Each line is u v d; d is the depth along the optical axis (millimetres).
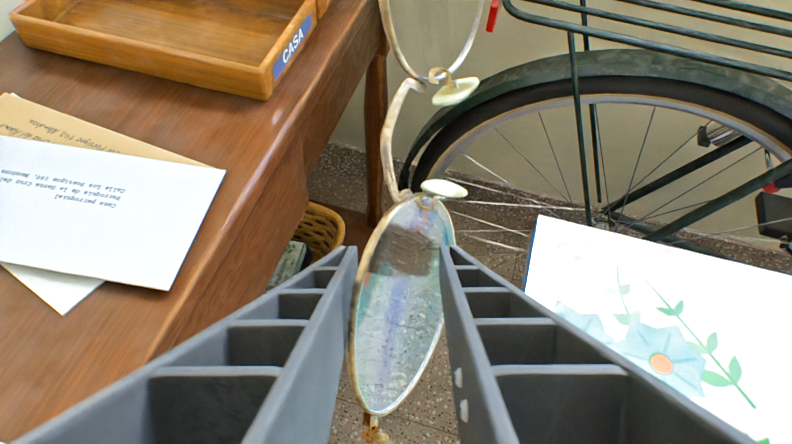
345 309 103
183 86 510
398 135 1374
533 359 74
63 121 469
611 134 1189
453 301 86
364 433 111
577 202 1366
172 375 58
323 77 538
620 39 623
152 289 383
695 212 800
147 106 493
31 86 503
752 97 675
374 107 926
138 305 376
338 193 1485
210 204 430
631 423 58
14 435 323
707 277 433
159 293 382
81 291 378
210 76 495
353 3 601
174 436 60
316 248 1134
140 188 427
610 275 431
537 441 60
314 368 69
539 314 78
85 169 436
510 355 74
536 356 74
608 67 705
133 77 515
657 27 642
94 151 447
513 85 764
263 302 84
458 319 78
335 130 1425
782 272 1336
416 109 1293
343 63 679
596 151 918
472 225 1438
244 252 482
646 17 979
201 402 59
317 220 1196
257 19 569
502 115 816
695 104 712
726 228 1297
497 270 1358
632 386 57
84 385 342
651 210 1321
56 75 513
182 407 59
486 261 1373
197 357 67
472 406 61
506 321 74
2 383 341
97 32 498
